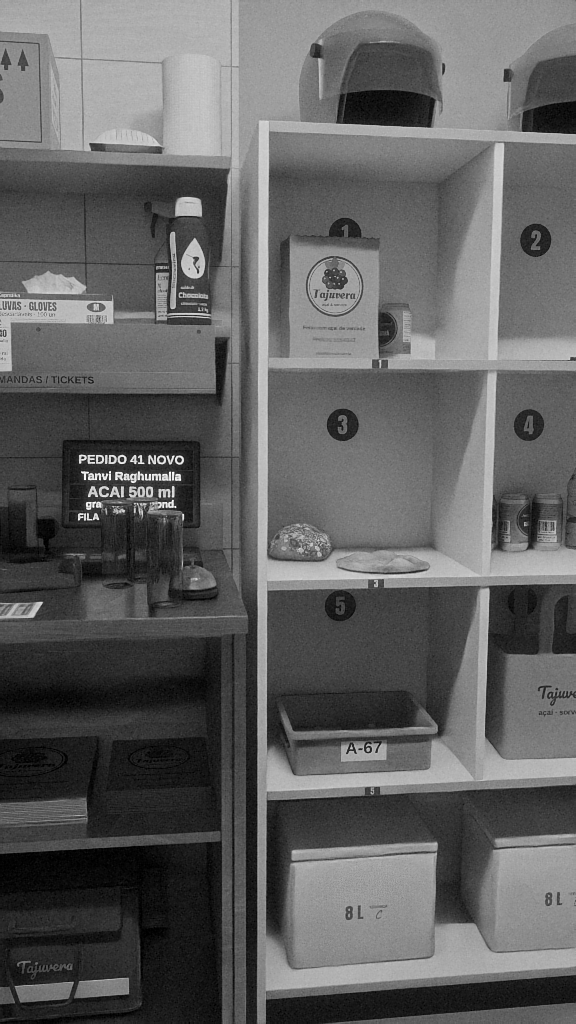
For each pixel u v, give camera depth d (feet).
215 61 5.856
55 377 5.562
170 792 5.381
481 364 5.667
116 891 5.288
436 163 6.061
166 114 5.888
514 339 6.848
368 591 6.936
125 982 5.378
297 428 6.718
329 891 6.164
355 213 6.586
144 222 6.439
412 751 6.129
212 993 5.601
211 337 5.708
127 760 5.776
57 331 5.585
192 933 6.219
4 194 6.298
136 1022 5.340
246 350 6.212
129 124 6.348
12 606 4.923
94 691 6.730
